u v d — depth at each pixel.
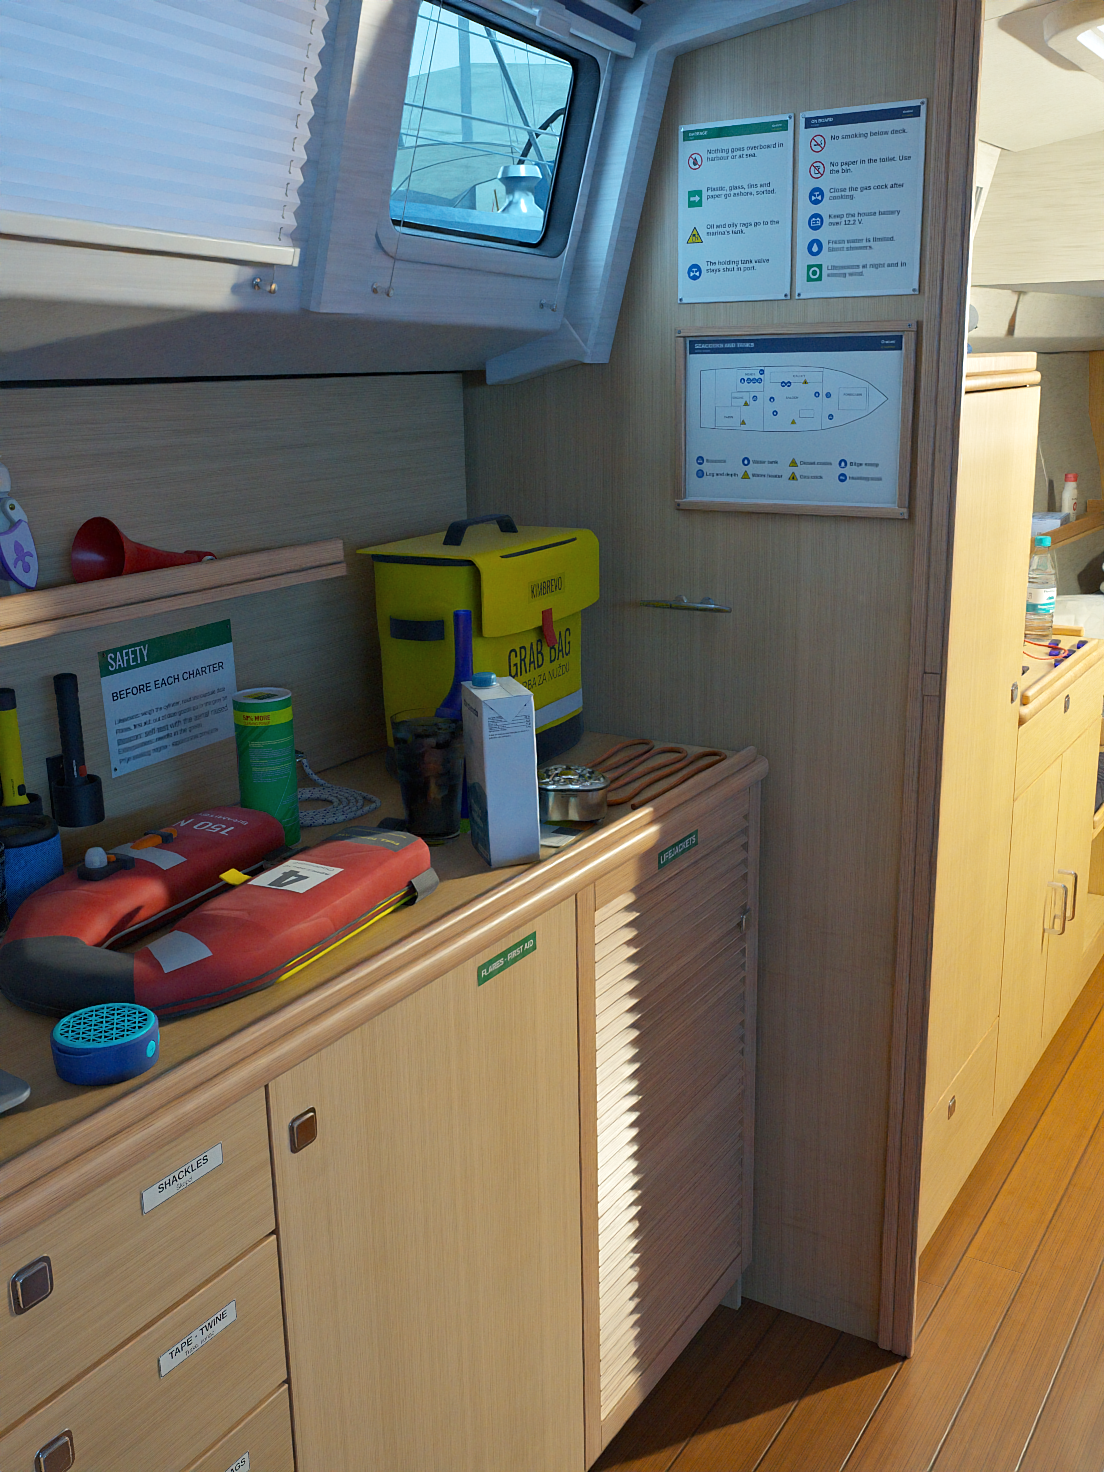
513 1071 1.539
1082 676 2.830
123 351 1.430
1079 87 2.621
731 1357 2.139
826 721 1.976
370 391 1.962
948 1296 2.267
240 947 1.252
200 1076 1.114
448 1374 1.500
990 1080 2.572
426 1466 1.485
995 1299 2.258
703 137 1.875
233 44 1.238
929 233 1.746
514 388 2.117
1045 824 2.705
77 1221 1.039
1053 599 2.961
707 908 1.931
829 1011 2.077
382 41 1.403
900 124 1.742
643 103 1.848
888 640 1.903
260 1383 1.239
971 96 1.687
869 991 2.036
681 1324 2.020
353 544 1.970
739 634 2.016
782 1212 2.201
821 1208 2.162
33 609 1.371
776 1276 2.234
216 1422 1.196
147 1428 1.127
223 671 1.787
